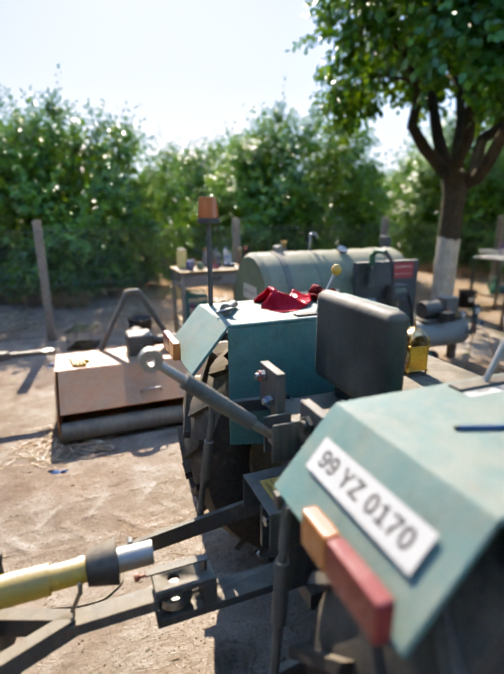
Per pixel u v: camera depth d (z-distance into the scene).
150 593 1.311
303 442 1.234
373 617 0.574
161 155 13.613
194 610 1.325
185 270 5.395
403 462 0.729
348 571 0.623
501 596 0.709
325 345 1.446
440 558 0.603
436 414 0.873
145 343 3.579
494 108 4.888
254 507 1.753
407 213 12.053
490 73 4.603
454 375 1.431
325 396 1.549
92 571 1.171
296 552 1.326
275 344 1.647
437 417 0.860
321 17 5.541
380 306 1.205
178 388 3.364
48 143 7.560
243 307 1.846
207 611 1.343
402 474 0.718
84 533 2.236
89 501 2.483
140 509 2.416
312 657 0.894
